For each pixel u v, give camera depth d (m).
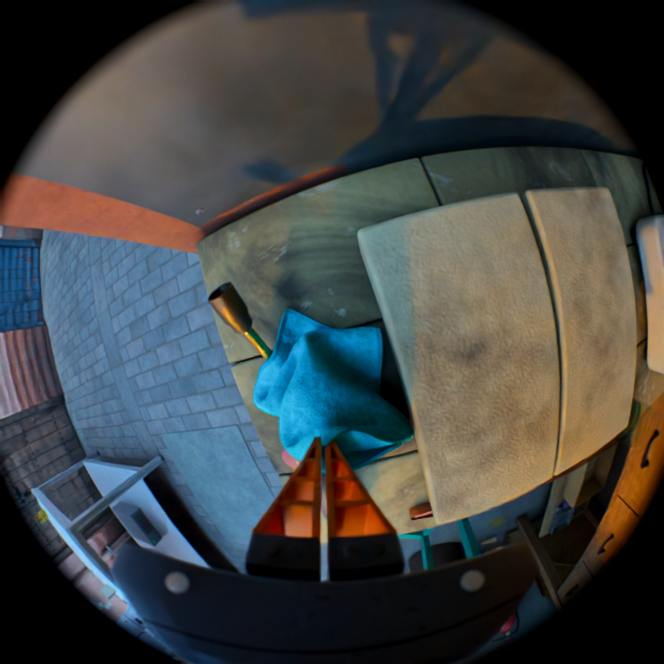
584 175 0.139
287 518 0.073
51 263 1.361
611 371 0.112
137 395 1.276
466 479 0.142
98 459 1.576
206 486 1.289
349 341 0.195
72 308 1.325
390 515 0.227
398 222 0.127
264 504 1.231
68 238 1.259
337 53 0.065
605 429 0.117
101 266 1.201
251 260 0.209
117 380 1.298
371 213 0.189
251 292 0.213
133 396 1.285
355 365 0.201
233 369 0.226
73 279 1.285
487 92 0.092
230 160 0.130
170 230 0.188
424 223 0.125
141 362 1.223
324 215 0.194
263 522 0.061
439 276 0.128
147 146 0.082
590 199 0.098
